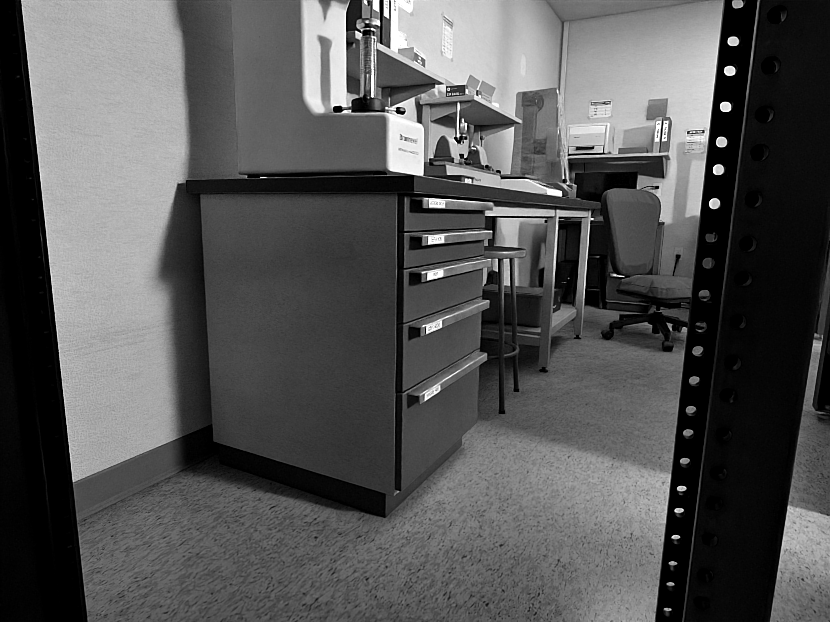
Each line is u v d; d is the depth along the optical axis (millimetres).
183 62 1480
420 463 1407
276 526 1327
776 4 177
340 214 1282
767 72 239
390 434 1310
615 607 1071
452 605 1069
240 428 1564
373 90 1350
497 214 1817
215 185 1437
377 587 1117
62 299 1258
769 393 196
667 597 293
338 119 1309
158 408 1519
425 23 2658
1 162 403
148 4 1374
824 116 177
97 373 1351
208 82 1559
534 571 1175
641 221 3607
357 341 1315
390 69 1995
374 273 1262
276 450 1507
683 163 4597
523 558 1219
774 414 197
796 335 190
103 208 1323
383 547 1251
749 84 183
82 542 1251
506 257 2026
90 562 1181
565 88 4958
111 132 1322
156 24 1398
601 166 4913
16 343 424
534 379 2548
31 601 452
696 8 4385
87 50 1252
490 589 1117
